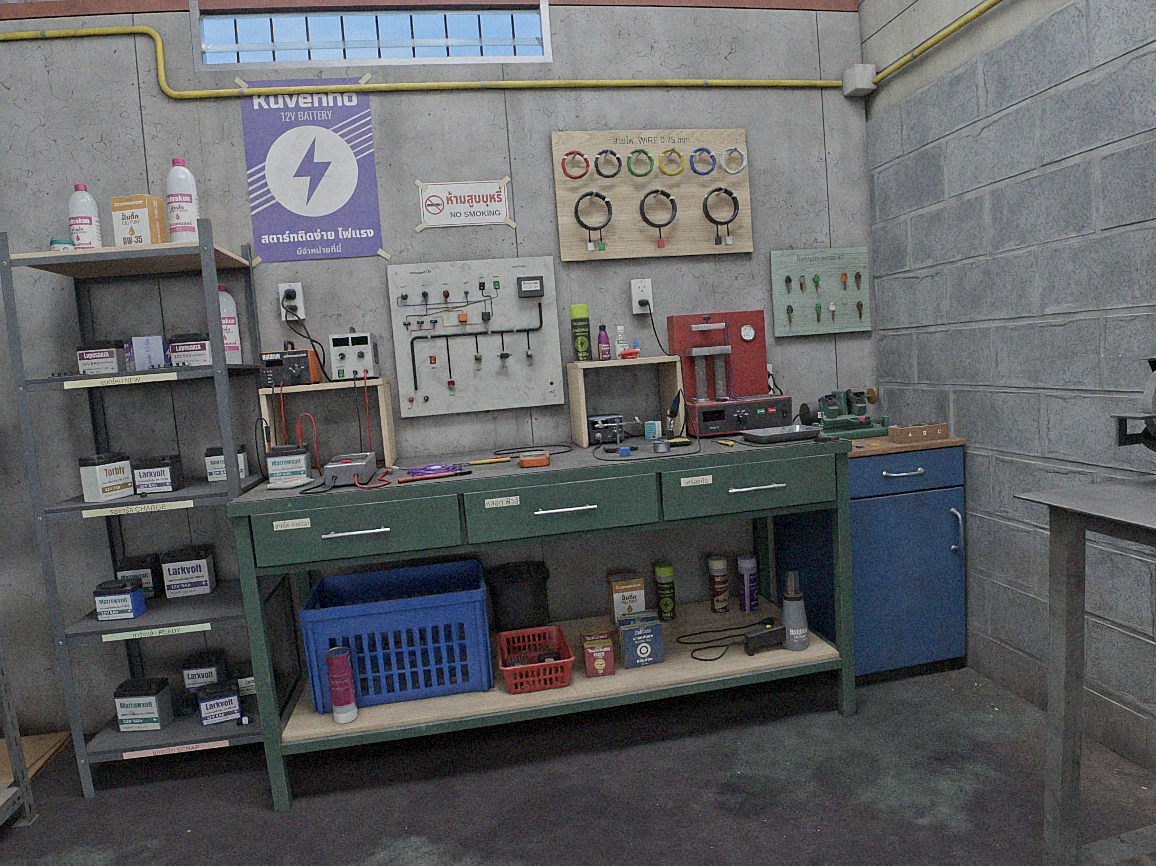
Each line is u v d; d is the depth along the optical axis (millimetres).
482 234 2532
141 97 2298
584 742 2188
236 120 2357
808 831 1689
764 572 2768
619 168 2529
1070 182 1860
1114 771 1785
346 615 2028
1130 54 1642
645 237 2608
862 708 2248
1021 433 2128
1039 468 2067
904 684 2379
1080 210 1839
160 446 2401
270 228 2403
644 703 2409
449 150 2488
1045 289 1983
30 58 2225
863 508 2312
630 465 2000
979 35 2130
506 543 1972
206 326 2396
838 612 2187
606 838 1729
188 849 1774
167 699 2183
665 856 1647
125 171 2308
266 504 1838
